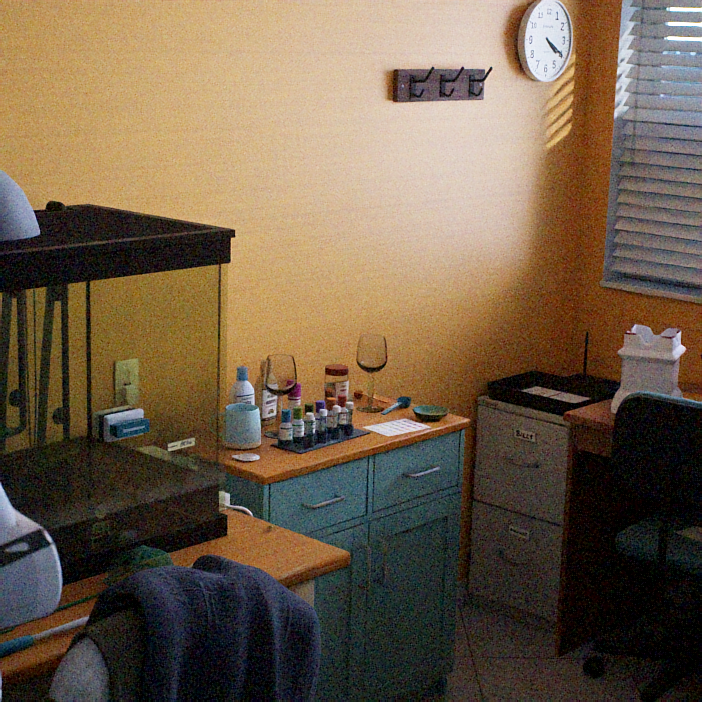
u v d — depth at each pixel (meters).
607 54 4.666
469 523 4.682
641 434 3.828
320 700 3.666
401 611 3.845
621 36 4.633
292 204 3.853
